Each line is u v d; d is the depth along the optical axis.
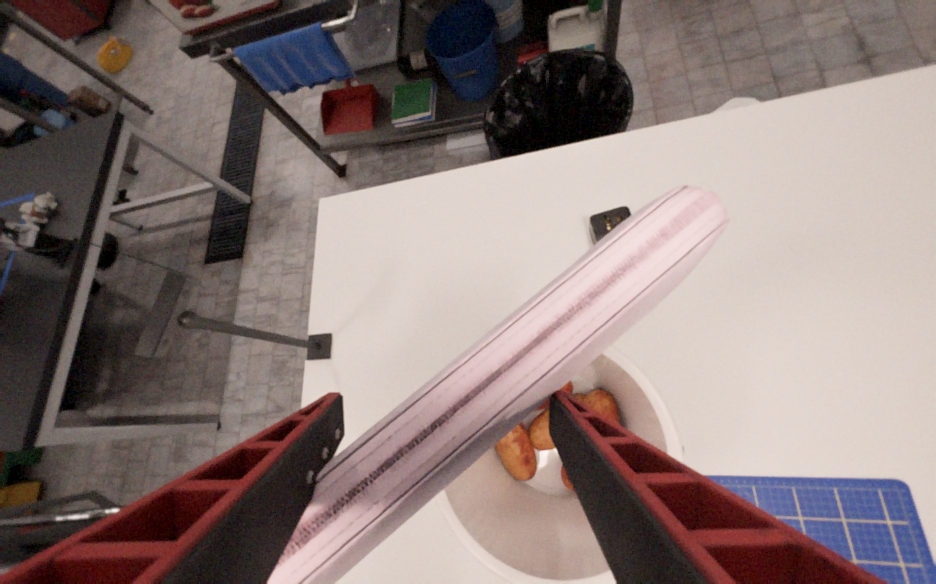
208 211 2.270
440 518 0.657
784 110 0.661
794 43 1.474
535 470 0.597
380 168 1.948
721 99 1.503
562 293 0.105
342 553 0.089
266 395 1.792
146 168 2.585
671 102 1.563
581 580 0.357
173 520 0.064
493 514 0.468
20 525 0.873
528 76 1.168
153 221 2.407
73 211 1.418
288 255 1.983
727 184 0.658
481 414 0.096
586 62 1.105
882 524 0.488
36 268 1.393
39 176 1.566
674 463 0.073
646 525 0.059
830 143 0.625
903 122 0.602
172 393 1.975
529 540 0.443
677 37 1.633
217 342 1.973
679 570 0.050
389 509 0.091
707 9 1.624
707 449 0.567
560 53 1.113
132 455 1.947
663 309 0.636
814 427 0.536
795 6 1.511
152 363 2.077
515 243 0.750
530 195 0.767
